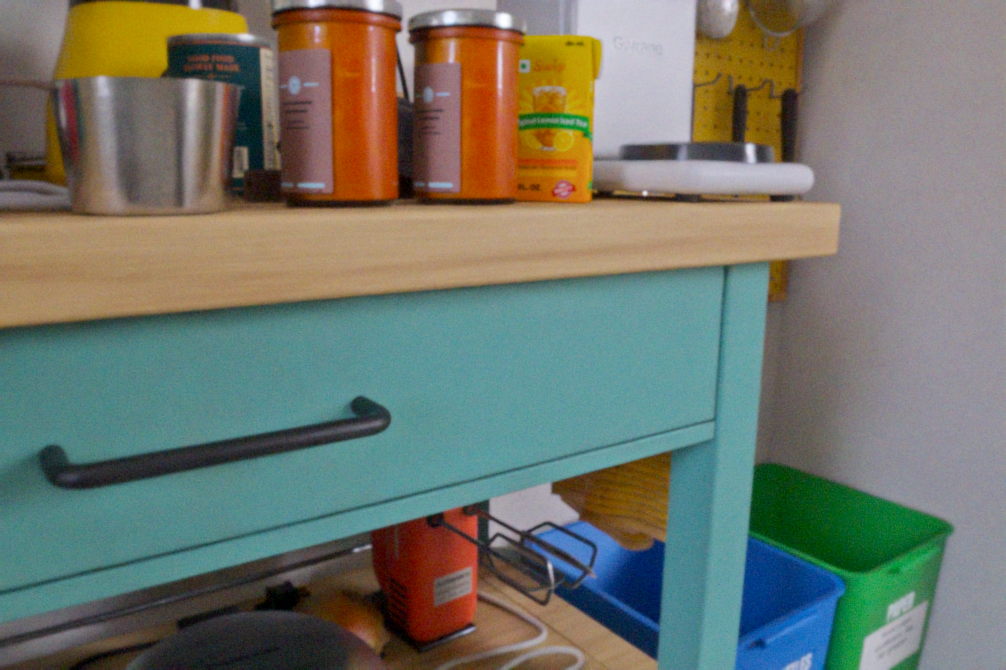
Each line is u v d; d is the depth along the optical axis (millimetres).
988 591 1156
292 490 417
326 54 387
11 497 340
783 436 1434
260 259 353
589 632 807
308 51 388
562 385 512
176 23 561
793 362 1401
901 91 1189
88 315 316
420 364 449
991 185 1098
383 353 434
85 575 366
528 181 518
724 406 608
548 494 1161
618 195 683
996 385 1121
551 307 496
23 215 348
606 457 549
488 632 805
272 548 418
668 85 661
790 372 1408
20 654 784
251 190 476
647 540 870
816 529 1348
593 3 606
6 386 332
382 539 849
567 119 506
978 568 1166
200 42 482
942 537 1117
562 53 499
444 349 456
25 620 782
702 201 568
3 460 336
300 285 366
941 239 1165
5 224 296
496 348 477
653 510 788
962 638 1194
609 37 619
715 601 646
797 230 573
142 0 551
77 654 749
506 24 432
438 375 457
